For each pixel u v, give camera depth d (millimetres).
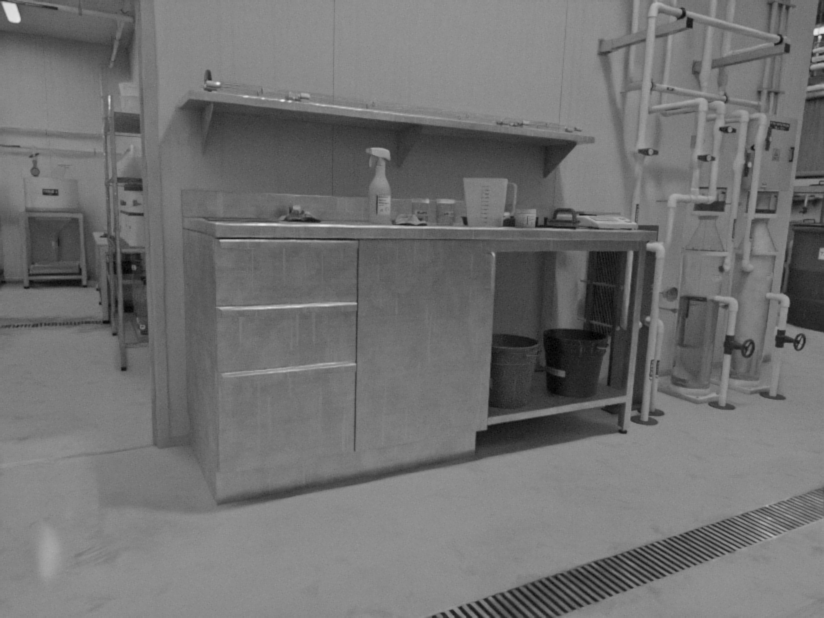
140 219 3456
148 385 3218
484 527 1881
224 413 1855
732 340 3108
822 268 5456
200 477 2159
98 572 1589
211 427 1950
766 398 3354
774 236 4056
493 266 2189
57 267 6565
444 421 2247
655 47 3289
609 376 3027
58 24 6234
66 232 7106
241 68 2316
